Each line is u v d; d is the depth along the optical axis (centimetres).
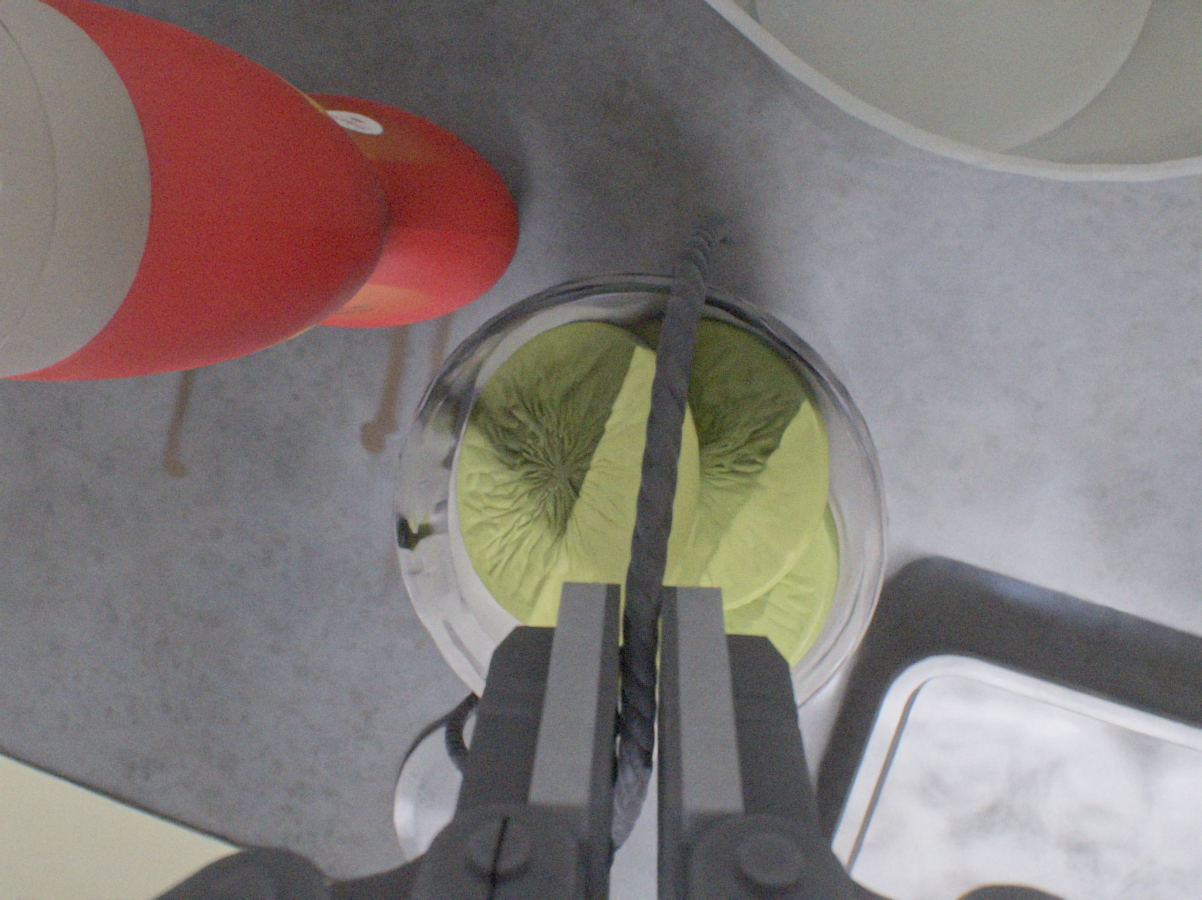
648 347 14.9
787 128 27.5
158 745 34.0
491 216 25.2
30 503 33.3
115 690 34.0
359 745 32.8
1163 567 27.8
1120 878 29.3
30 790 35.0
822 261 27.9
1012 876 29.8
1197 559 27.6
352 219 17.1
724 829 8.6
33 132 12.2
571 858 8.3
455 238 24.1
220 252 15.4
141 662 33.6
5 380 32.7
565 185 28.7
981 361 27.7
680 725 9.9
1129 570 28.0
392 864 33.3
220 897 7.8
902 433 28.4
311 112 16.9
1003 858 29.8
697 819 9.0
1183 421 27.1
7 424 33.0
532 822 8.7
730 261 28.3
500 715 10.6
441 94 28.9
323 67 29.3
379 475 31.1
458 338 30.0
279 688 32.9
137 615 33.3
